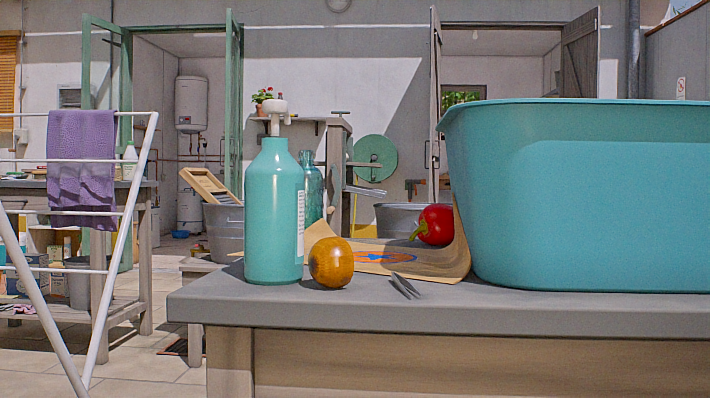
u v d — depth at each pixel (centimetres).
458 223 74.6
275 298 51.4
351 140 259.1
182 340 265.9
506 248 56.3
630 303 50.4
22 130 448.2
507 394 53.7
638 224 53.4
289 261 57.5
